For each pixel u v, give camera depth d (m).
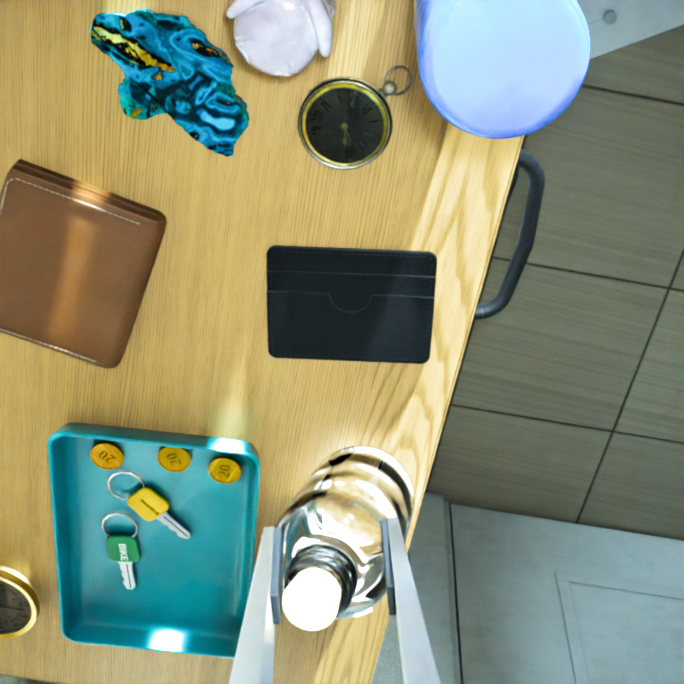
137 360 0.645
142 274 0.593
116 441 0.678
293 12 0.434
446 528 1.864
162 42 0.530
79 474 0.694
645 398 1.793
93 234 0.578
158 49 0.532
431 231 0.589
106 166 0.575
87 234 0.578
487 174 0.569
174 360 0.644
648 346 1.735
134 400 0.662
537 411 1.816
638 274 1.661
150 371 0.649
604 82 1.494
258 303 0.619
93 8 0.528
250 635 0.244
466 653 1.622
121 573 0.744
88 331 0.614
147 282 0.602
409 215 0.584
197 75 0.538
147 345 0.639
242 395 0.657
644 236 1.624
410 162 0.567
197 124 0.553
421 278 0.602
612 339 1.730
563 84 0.323
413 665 0.229
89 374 0.652
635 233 1.622
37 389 0.660
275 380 0.649
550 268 1.663
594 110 1.517
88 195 0.569
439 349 0.632
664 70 1.481
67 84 0.550
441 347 0.631
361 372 0.644
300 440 0.675
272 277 0.605
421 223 0.587
